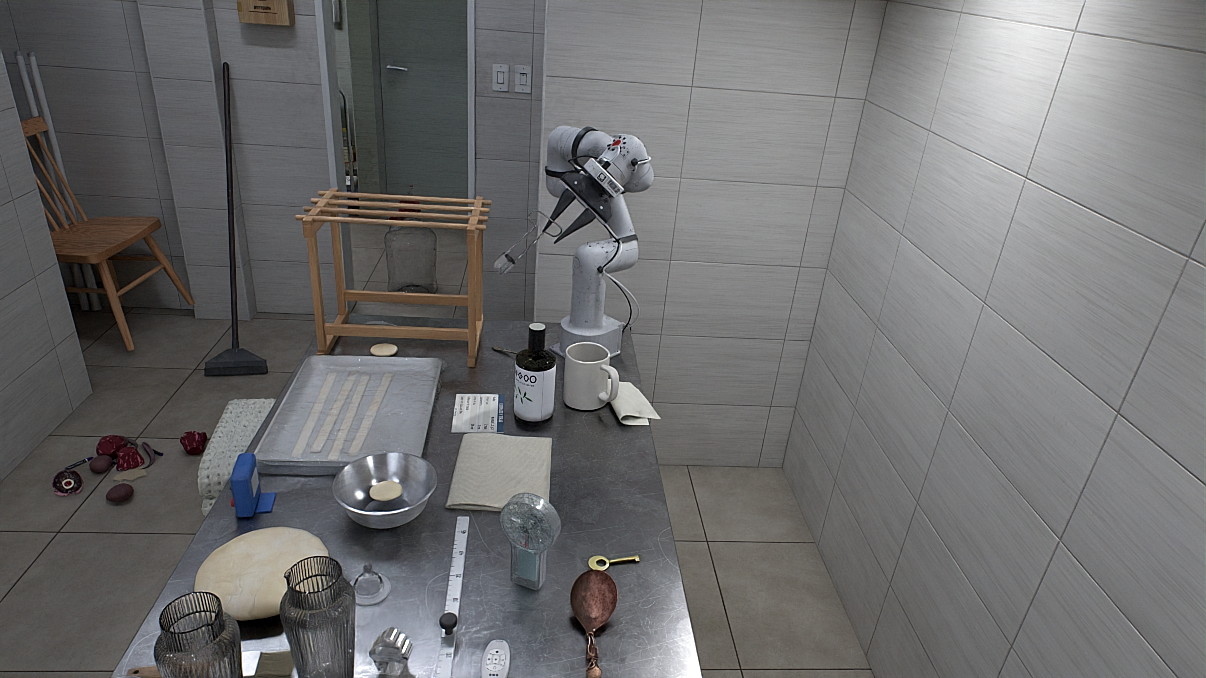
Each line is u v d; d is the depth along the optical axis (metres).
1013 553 1.562
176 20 3.121
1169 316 1.202
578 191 1.563
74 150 3.423
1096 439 1.346
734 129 2.386
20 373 2.653
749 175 2.458
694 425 2.893
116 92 3.324
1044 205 1.510
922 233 1.985
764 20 2.245
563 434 1.571
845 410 2.427
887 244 2.181
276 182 3.551
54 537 2.377
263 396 3.170
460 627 1.111
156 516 2.493
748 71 2.308
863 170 2.363
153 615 1.086
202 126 3.318
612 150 1.571
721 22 2.239
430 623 1.113
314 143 3.481
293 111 3.411
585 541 1.293
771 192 2.489
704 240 2.550
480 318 1.954
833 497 2.494
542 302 2.614
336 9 6.078
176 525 2.464
